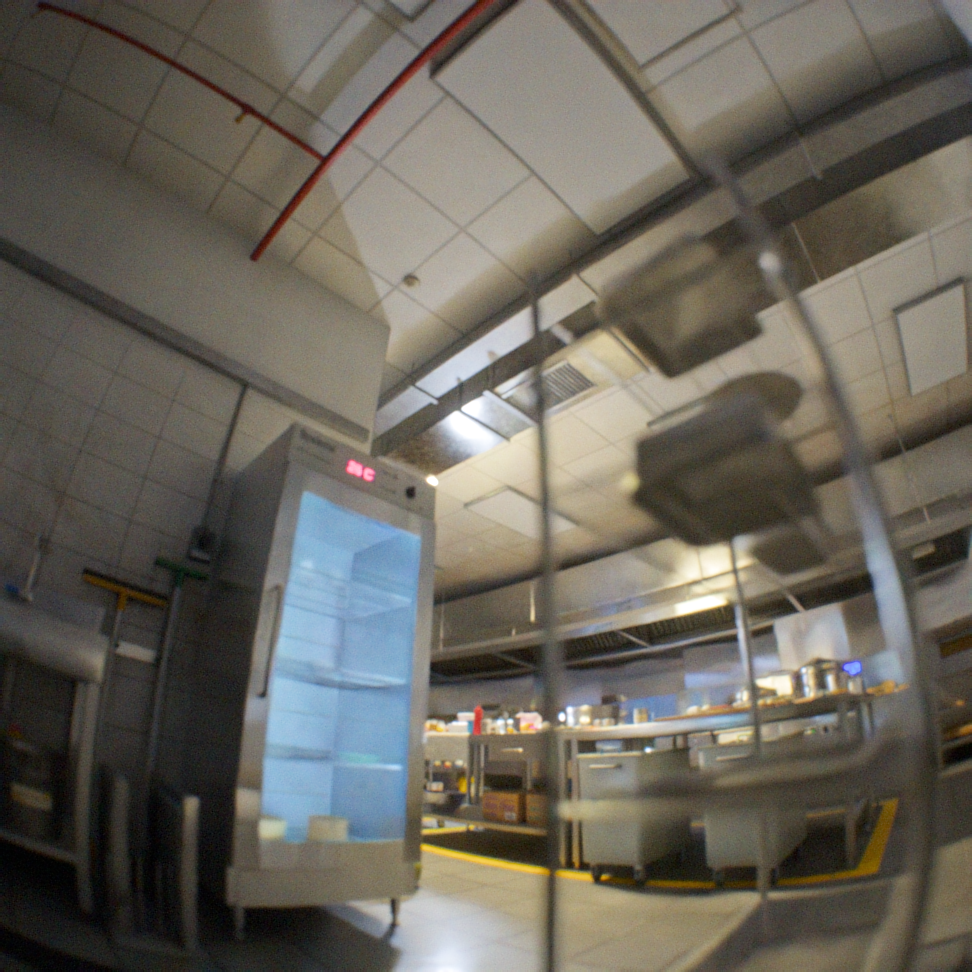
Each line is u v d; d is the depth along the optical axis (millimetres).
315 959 996
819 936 617
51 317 1716
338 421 2731
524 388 820
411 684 1792
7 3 794
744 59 1761
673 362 1169
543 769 570
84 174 1947
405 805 1569
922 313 2884
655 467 737
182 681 1728
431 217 2650
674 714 5324
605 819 2101
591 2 1631
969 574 3667
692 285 624
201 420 2179
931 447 3923
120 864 857
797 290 570
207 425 2196
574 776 2571
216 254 2504
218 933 1007
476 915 1563
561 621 6520
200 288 2370
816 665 3904
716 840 1730
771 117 1996
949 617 3688
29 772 829
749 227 654
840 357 3449
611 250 855
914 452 4046
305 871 1256
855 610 4454
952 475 3687
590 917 1498
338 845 1337
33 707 1246
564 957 1126
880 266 2673
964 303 2718
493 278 3026
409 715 1733
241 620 1560
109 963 531
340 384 2894
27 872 770
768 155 2184
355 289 3089
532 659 7022
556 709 604
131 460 1870
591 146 2214
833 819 2436
